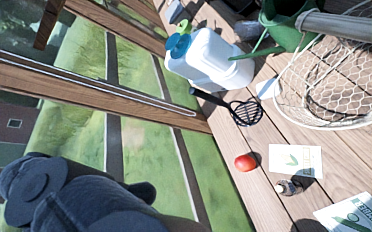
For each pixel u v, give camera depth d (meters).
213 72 0.545
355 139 0.376
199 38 0.470
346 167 0.373
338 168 0.382
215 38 0.481
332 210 0.368
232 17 0.758
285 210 0.428
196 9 0.988
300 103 0.472
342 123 0.365
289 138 0.466
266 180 0.477
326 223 0.369
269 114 0.523
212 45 0.471
